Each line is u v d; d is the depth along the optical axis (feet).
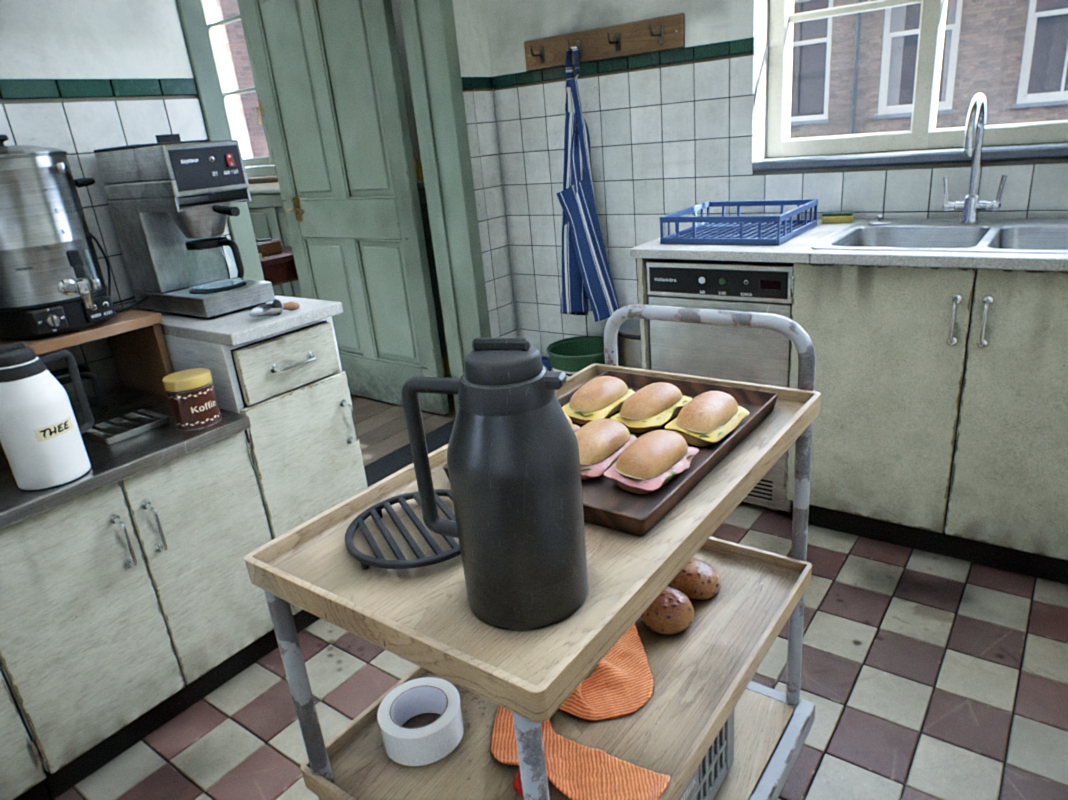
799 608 4.377
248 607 6.062
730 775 4.184
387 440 11.024
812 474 7.323
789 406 3.901
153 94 6.649
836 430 7.023
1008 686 5.454
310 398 6.267
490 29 9.971
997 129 7.396
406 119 10.216
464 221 10.188
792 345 6.997
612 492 3.137
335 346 6.482
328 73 10.759
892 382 6.567
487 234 10.609
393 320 11.709
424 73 9.703
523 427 2.149
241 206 7.453
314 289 12.765
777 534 7.665
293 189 12.174
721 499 2.869
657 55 8.734
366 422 11.816
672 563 2.565
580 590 2.406
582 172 9.544
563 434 2.232
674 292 7.588
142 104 6.595
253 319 5.908
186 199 6.365
